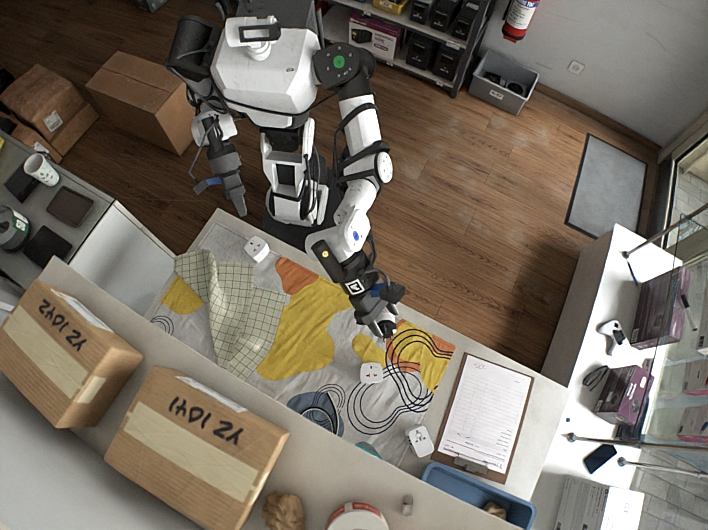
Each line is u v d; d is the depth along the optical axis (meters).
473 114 2.558
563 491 1.416
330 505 0.573
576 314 1.849
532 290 2.144
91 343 0.545
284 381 1.113
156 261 1.592
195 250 1.247
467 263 2.195
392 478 0.587
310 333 1.161
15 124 2.111
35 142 2.168
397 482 0.585
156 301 1.189
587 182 2.386
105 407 0.604
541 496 1.414
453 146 2.464
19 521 0.324
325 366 1.129
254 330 1.161
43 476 0.426
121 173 2.385
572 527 1.260
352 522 0.514
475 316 2.093
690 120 2.140
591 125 2.558
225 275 1.218
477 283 2.156
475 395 1.099
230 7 2.859
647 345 1.533
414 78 2.660
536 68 2.505
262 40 0.838
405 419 1.080
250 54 0.908
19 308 0.561
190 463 0.509
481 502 0.999
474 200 2.333
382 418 1.080
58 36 2.880
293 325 1.169
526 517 0.902
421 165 2.411
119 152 2.441
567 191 2.367
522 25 2.137
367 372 1.071
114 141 2.472
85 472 0.506
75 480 0.468
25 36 2.908
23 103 2.116
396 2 2.252
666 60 1.932
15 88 2.178
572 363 1.651
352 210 0.872
